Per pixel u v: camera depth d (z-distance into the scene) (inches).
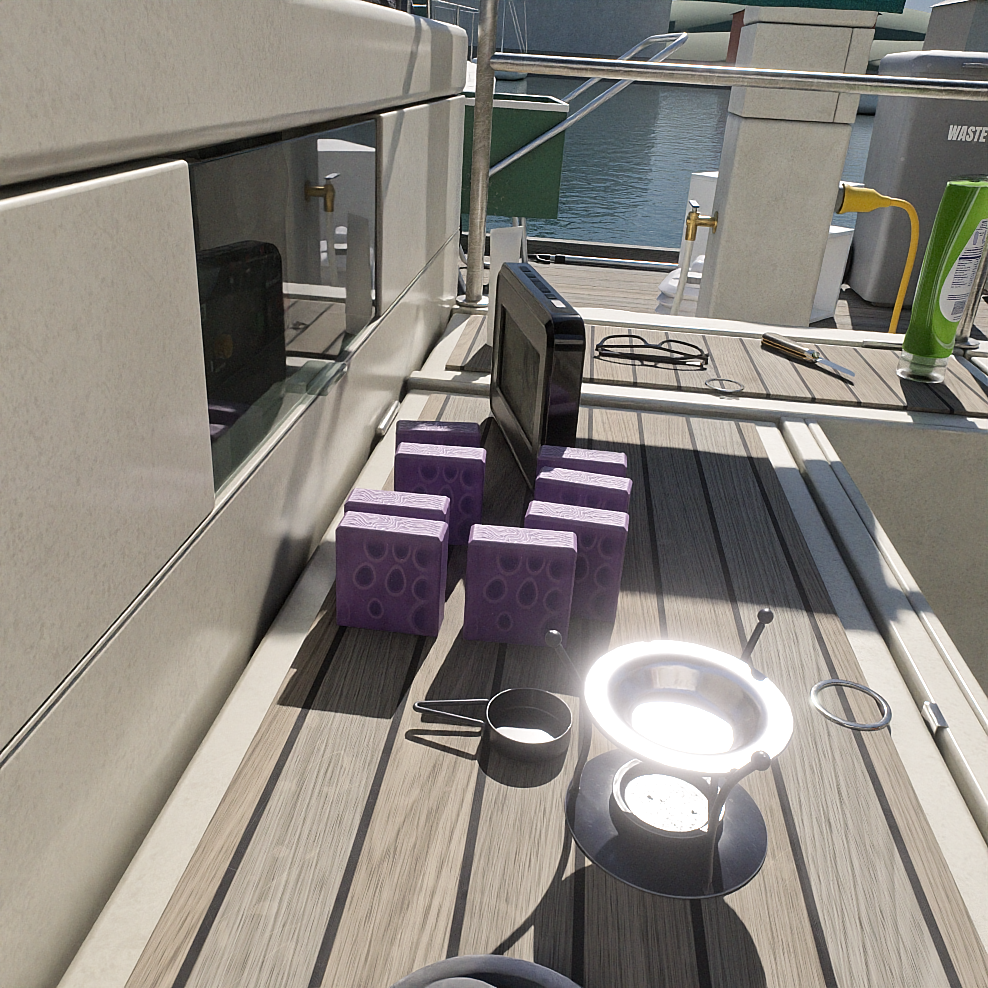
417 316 42.59
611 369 44.39
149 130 15.14
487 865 16.69
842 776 19.41
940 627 24.99
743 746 15.89
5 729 12.76
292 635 23.19
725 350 48.62
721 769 15.26
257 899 15.75
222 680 21.23
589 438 36.01
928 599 42.90
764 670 22.67
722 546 28.46
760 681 17.53
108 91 13.78
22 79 11.72
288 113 21.94
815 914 16.19
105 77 13.66
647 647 18.32
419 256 41.54
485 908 15.85
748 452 35.68
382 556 22.23
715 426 38.09
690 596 25.64
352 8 26.88
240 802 17.71
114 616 15.59
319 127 32.04
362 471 32.55
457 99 48.28
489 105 49.71
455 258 53.61
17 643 12.82
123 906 15.76
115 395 14.86
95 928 15.39
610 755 19.30
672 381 43.25
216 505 19.88
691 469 33.82
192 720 19.63
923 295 43.60
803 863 17.21
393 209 34.89
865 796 18.91
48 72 12.25
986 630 43.26
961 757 20.24
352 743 19.38
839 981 15.04
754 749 15.76
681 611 24.90
